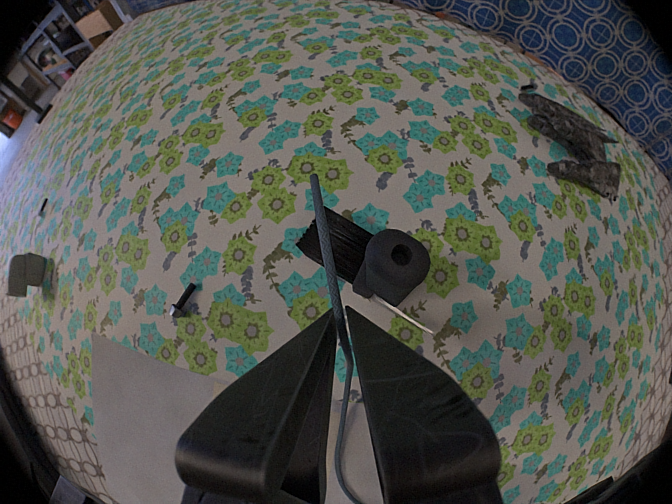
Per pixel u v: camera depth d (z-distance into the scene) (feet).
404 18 0.828
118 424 0.458
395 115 0.660
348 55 0.743
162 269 0.571
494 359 0.493
